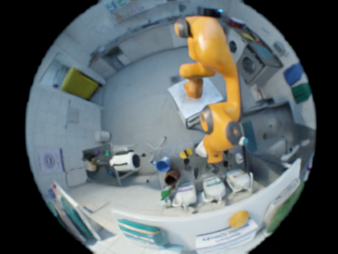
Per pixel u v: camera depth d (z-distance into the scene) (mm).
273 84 1018
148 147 1803
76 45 827
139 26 1285
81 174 1084
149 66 2055
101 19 618
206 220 172
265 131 974
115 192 919
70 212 124
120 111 2046
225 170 715
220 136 238
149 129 1840
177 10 965
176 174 676
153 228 176
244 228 102
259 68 907
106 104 2196
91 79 1886
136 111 1949
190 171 779
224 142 228
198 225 173
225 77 259
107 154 1014
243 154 721
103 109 2170
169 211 535
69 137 1039
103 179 1031
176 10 965
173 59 1948
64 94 919
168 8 889
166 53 2020
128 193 908
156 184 1144
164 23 1117
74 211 149
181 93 881
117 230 284
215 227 158
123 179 1490
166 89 1872
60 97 831
